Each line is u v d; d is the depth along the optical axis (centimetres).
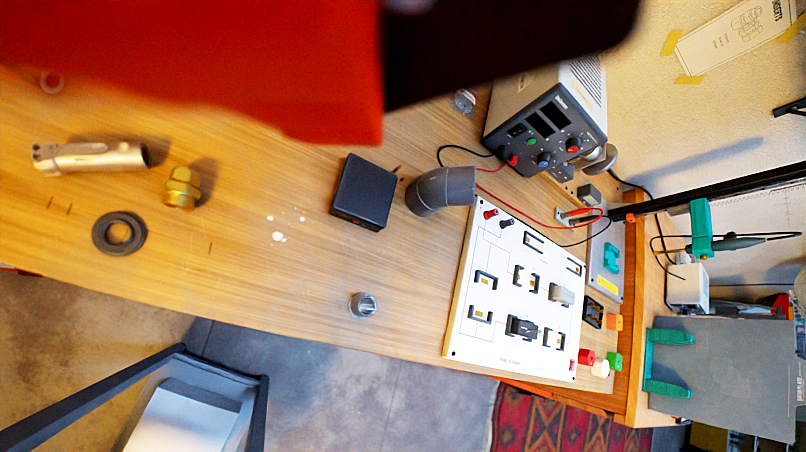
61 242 19.3
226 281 25.1
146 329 86.8
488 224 40.4
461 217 40.0
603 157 48.5
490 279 39.5
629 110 51.7
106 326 81.3
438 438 138.9
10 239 17.5
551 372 45.0
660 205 51.8
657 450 291.0
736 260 90.2
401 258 34.5
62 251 19.3
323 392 113.5
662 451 300.3
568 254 50.6
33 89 18.5
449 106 41.0
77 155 18.4
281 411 105.0
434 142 38.8
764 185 36.9
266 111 5.2
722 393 46.3
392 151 35.2
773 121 41.0
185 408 71.1
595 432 215.0
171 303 22.8
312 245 29.3
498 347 39.2
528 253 44.4
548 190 52.0
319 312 29.0
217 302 24.6
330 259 30.1
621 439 239.3
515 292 42.0
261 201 27.2
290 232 28.3
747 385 43.1
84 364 77.3
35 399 69.6
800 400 35.7
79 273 19.8
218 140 25.6
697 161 57.1
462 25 7.1
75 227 19.8
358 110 5.4
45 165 17.6
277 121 6.0
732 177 57.1
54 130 19.3
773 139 44.0
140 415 72.9
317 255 29.5
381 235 33.4
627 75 45.2
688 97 44.4
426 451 134.8
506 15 5.9
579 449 201.9
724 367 47.4
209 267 24.5
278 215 27.9
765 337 42.8
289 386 107.4
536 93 33.5
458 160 40.8
